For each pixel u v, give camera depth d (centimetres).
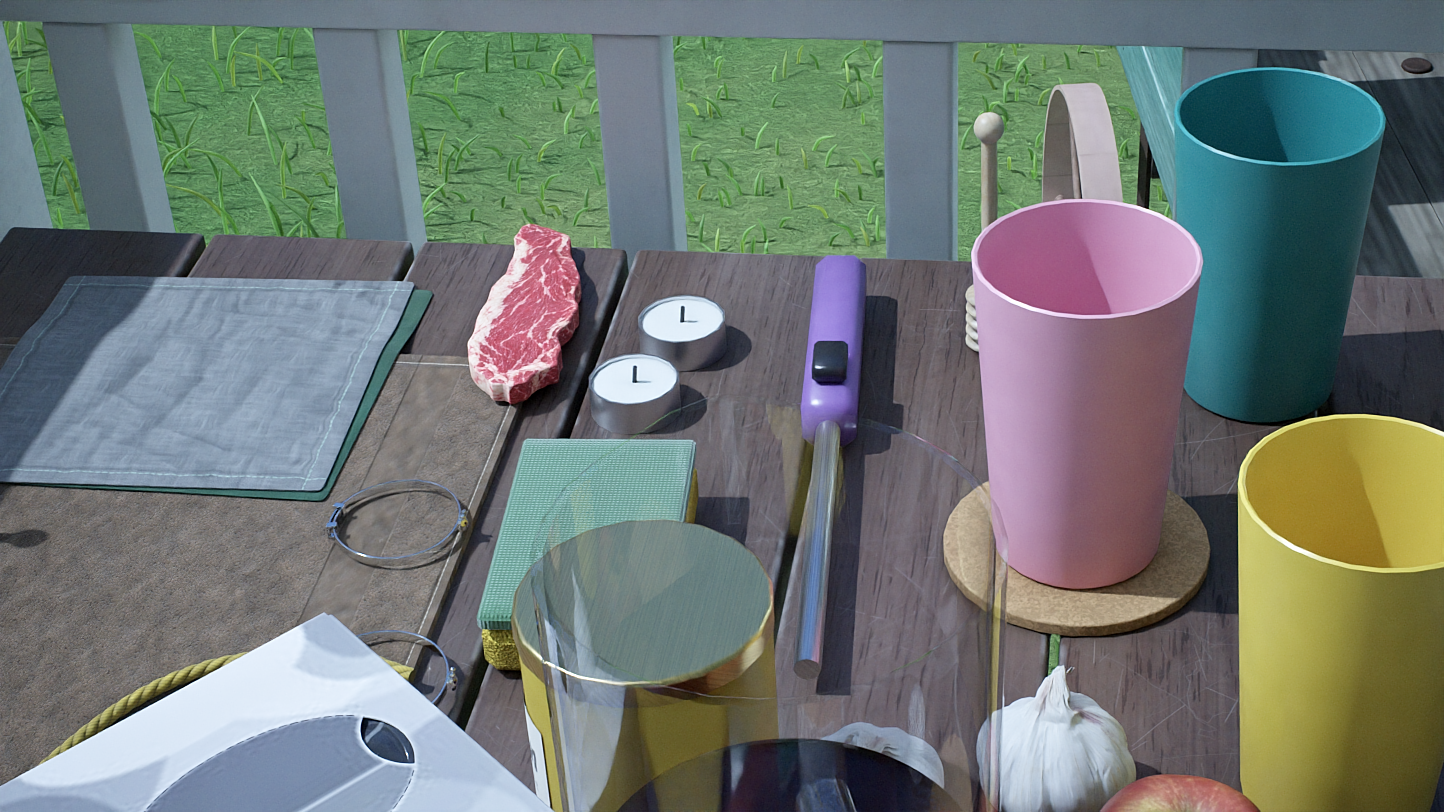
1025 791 76.1
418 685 86.1
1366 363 99.9
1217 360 95.6
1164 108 190.3
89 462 97.5
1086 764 76.1
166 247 112.8
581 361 103.1
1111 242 86.8
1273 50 209.4
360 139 114.3
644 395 98.3
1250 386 95.6
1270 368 94.8
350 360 102.7
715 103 273.6
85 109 115.7
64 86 115.1
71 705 85.5
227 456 97.4
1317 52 208.7
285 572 91.2
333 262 110.9
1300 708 73.7
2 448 98.6
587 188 257.6
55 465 97.4
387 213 116.5
